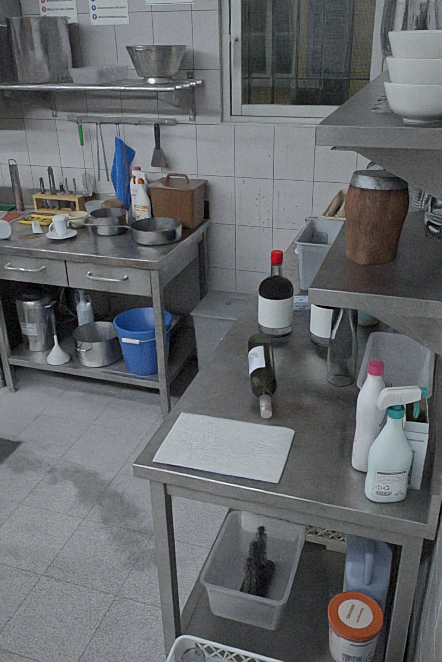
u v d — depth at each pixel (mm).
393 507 1334
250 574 1839
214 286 3490
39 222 3240
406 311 1150
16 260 3010
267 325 2033
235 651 1490
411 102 1021
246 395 1742
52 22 2834
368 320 2104
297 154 3023
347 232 1312
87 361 3194
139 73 2887
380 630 1826
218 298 3196
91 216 3048
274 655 1761
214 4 2846
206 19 2885
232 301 3158
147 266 2750
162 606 1713
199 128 3122
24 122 3418
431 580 1310
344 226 1536
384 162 1151
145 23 2981
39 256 2913
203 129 3117
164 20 2947
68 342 3465
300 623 1852
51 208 3476
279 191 3132
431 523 1281
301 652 1767
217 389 1773
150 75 2778
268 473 1428
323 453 1504
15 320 3451
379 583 1808
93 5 3019
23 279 3047
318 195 3079
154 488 1521
